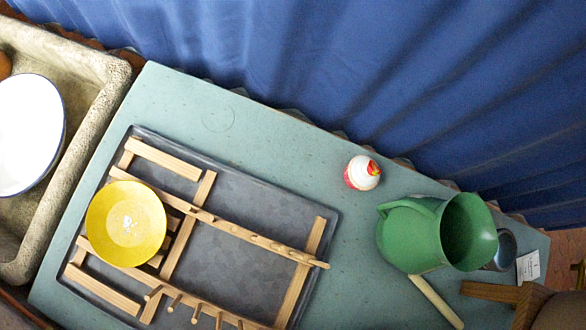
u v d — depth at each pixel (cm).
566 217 46.9
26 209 64.0
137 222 47.0
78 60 62.3
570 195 39.7
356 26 37.2
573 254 126.2
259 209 51.6
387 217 46.3
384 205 41.8
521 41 24.2
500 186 55.3
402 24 31.5
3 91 66.1
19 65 77.4
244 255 48.9
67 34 167.7
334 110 57.5
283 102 65.9
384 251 45.8
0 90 65.3
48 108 72.5
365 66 41.9
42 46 63.7
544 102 28.7
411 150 60.7
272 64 50.8
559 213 48.9
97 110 57.1
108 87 58.8
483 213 35.0
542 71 24.7
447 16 28.4
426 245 36.7
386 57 37.8
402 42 34.1
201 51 60.4
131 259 44.1
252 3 42.5
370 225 51.2
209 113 57.4
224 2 42.7
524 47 24.2
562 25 18.5
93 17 61.0
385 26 33.5
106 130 59.9
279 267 48.4
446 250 43.9
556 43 20.3
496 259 37.2
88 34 73.1
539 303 28.4
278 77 54.7
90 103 73.7
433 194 53.3
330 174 54.2
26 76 65.6
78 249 46.6
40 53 69.6
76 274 44.1
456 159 51.6
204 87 59.2
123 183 47.7
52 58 69.0
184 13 48.4
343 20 38.1
